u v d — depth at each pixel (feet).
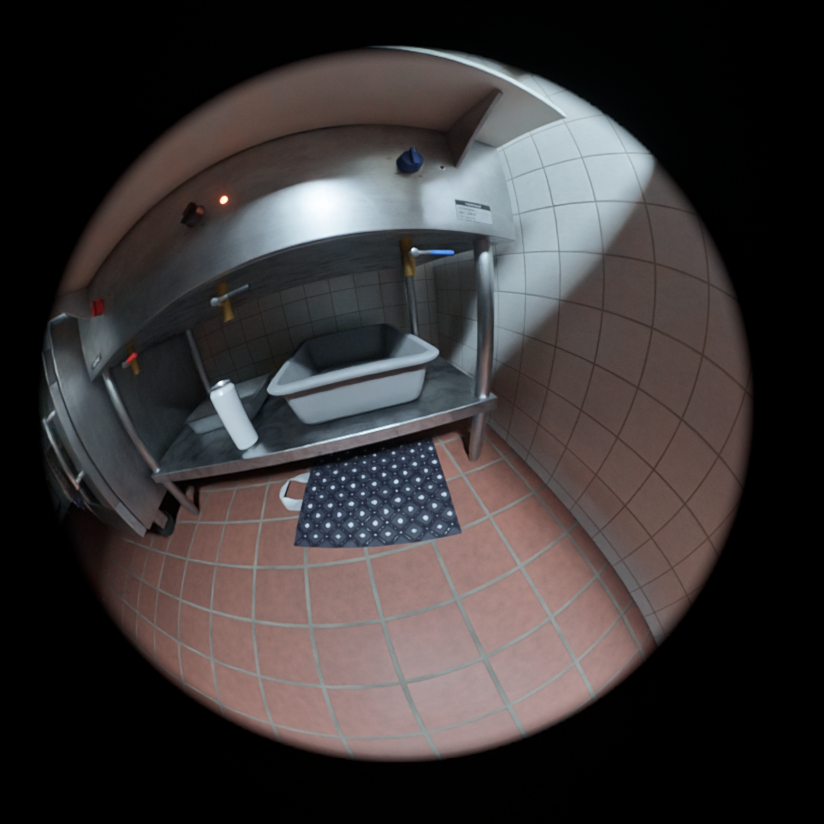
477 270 1.142
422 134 0.456
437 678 0.431
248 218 0.557
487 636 0.642
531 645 0.464
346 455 2.300
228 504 1.716
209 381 2.411
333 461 2.231
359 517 1.596
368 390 1.462
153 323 0.661
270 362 2.842
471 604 0.883
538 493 1.519
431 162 0.590
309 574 1.164
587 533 1.009
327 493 1.829
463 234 0.903
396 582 1.114
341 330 2.928
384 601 0.990
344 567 1.233
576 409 1.168
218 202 0.425
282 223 0.637
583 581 0.695
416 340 1.718
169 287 0.542
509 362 1.851
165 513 1.200
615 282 0.581
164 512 1.190
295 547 1.368
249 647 0.477
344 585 1.102
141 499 0.846
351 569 1.219
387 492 1.799
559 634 0.437
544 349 1.368
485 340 1.366
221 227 0.521
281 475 2.124
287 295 2.456
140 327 0.537
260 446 1.392
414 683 0.414
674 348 0.326
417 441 2.406
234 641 0.468
